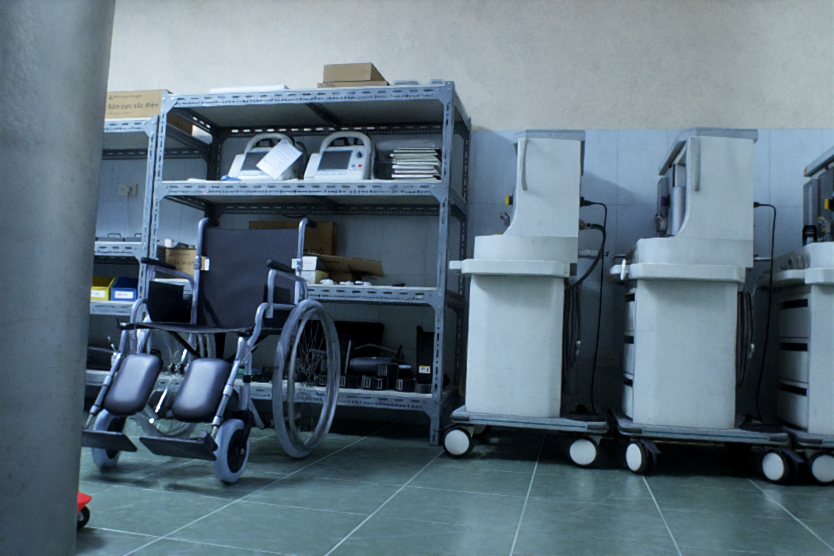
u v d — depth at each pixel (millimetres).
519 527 1923
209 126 4317
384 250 4013
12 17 50
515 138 3013
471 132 3954
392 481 2430
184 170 4331
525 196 2929
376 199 3814
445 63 4019
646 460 2685
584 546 1769
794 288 2969
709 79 3695
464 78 3988
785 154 3584
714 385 2717
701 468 2896
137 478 2276
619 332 3701
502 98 3931
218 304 2954
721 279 2659
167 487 2180
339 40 4172
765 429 2642
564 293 3129
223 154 4280
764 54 3643
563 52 3876
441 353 3232
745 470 2880
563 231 2908
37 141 52
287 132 4139
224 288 2958
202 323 2953
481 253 3002
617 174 3764
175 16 4431
